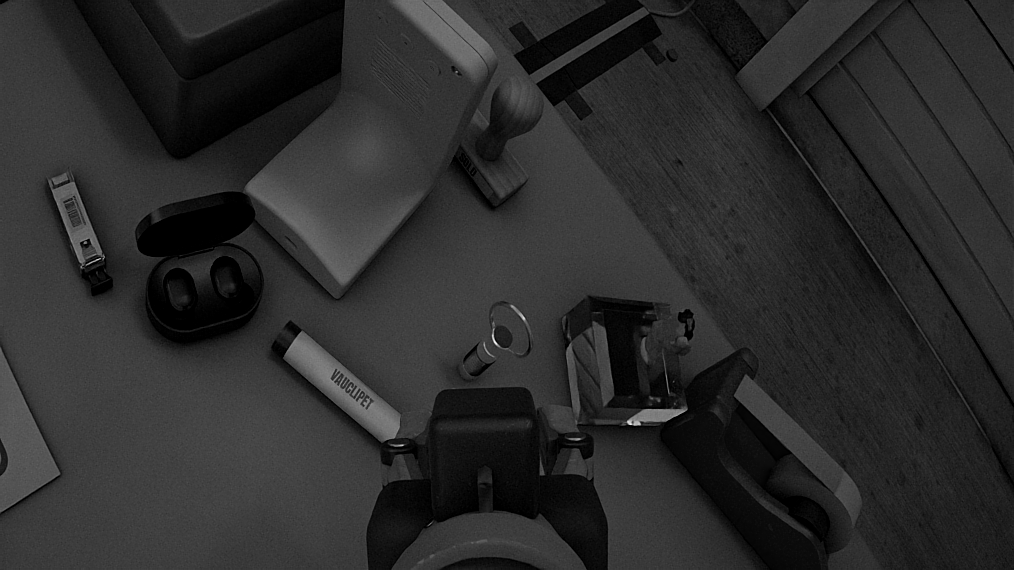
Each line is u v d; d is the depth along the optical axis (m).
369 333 0.423
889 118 1.938
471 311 0.456
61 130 0.386
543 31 1.691
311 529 0.369
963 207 1.890
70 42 0.407
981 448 1.873
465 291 0.460
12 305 0.343
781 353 1.636
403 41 0.333
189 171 0.412
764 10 1.829
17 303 0.344
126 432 0.347
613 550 0.436
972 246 1.918
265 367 0.390
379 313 0.430
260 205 0.403
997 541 1.767
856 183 2.036
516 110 0.436
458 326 0.449
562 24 1.729
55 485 0.323
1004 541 1.782
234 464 0.365
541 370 0.462
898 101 1.897
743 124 1.889
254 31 0.364
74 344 0.351
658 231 1.607
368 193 0.427
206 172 0.416
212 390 0.374
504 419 0.154
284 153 0.419
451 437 0.154
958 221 1.919
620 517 0.447
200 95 0.372
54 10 0.409
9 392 0.326
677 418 0.471
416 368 0.427
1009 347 1.954
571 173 0.533
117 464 0.340
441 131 0.382
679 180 1.697
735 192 1.770
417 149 0.425
